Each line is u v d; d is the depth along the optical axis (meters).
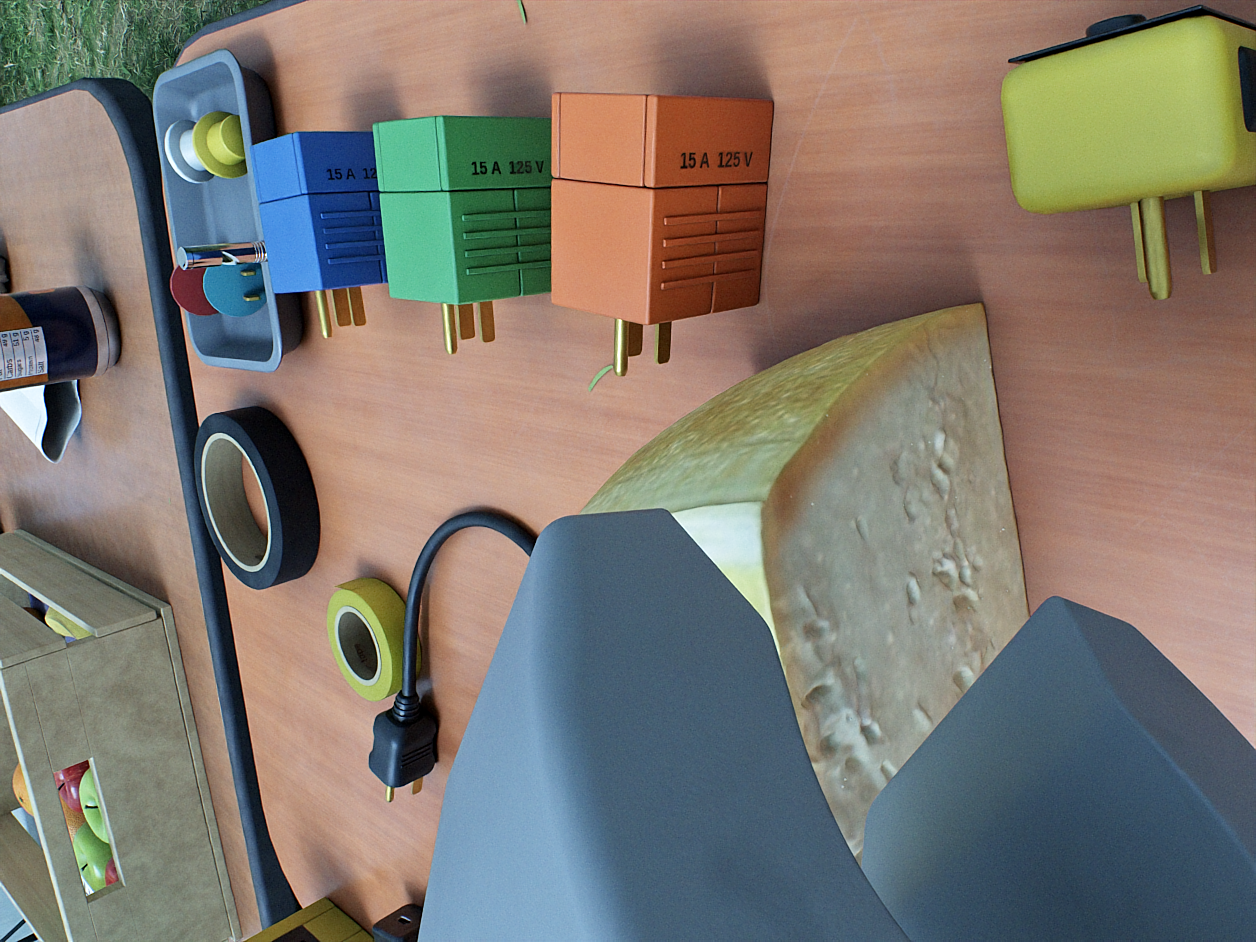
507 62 0.380
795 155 0.303
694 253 0.295
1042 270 0.260
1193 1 0.221
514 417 0.426
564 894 0.081
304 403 0.551
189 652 0.766
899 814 0.167
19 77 2.875
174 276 0.549
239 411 0.576
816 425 0.217
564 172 0.297
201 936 0.813
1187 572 0.252
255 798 0.771
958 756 0.154
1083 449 0.263
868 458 0.231
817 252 0.305
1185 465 0.246
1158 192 0.183
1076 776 0.125
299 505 0.558
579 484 0.407
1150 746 0.115
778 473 0.208
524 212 0.361
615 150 0.281
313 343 0.529
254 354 0.543
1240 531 0.241
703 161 0.286
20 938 4.046
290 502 0.554
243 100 0.480
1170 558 0.254
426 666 0.524
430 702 0.530
